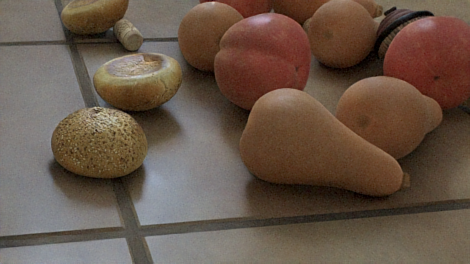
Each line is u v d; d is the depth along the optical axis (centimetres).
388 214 48.5
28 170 50.7
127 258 42.5
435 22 58.7
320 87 66.3
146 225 45.7
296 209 48.2
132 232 45.2
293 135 46.3
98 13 71.3
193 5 85.7
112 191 49.1
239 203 48.5
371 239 45.6
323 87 66.3
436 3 91.7
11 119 57.4
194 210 47.5
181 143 55.4
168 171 51.7
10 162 51.6
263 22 56.0
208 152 54.4
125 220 46.3
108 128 49.1
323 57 68.7
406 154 51.9
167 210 47.3
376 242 45.3
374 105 50.3
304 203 48.9
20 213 46.0
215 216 47.0
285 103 46.9
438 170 53.8
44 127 56.5
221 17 63.4
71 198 47.9
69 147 48.9
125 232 45.2
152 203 47.9
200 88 64.7
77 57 70.1
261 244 44.5
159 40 75.4
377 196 49.2
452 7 90.5
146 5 84.8
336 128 47.6
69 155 48.8
